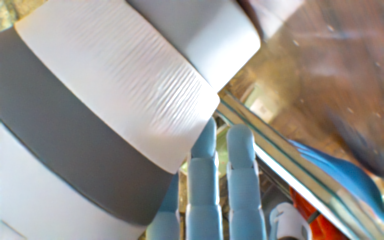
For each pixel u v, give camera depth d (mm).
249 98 373
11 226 154
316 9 124
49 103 156
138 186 170
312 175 476
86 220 162
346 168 237
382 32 105
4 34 175
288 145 427
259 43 189
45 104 156
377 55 117
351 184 256
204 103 180
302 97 222
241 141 269
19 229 155
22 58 162
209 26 170
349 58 134
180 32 168
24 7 1215
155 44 164
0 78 159
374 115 158
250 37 180
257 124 491
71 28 164
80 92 158
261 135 544
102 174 160
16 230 155
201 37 170
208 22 169
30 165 153
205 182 274
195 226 263
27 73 159
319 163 270
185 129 178
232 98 475
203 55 173
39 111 155
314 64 165
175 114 171
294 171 500
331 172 265
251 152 273
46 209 156
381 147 185
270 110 337
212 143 276
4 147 152
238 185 271
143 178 171
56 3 174
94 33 163
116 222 169
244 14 173
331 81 165
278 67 210
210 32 171
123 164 164
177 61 167
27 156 152
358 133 195
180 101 171
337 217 471
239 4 177
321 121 232
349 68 140
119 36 162
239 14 172
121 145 163
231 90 425
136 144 166
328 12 119
